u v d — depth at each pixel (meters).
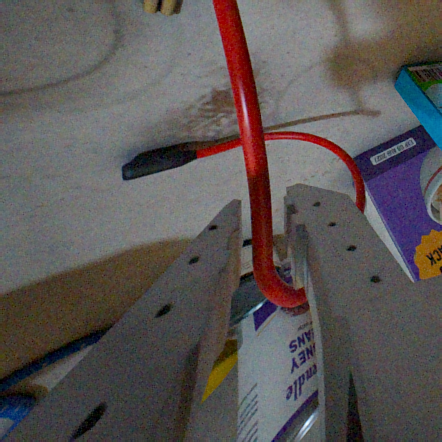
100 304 0.260
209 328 0.065
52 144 0.161
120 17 0.136
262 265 0.091
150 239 0.239
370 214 0.306
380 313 0.051
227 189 0.245
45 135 0.157
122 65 0.148
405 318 0.050
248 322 0.363
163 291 0.069
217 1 0.079
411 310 0.052
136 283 0.266
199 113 0.186
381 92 0.260
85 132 0.163
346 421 0.051
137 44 0.145
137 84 0.157
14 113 0.146
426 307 0.052
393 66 0.245
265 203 0.086
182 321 0.063
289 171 0.270
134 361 0.060
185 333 0.061
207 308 0.066
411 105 0.241
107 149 0.174
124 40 0.142
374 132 0.297
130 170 0.173
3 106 0.143
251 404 0.336
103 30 0.136
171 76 0.162
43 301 0.229
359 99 0.251
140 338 0.062
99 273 0.237
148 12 0.135
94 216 0.201
